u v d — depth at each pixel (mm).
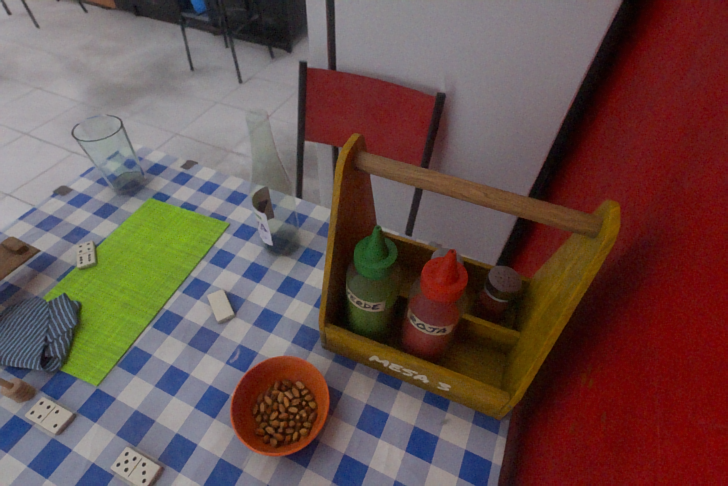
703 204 263
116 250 600
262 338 514
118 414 451
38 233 623
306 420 443
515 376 418
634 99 519
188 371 484
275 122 2122
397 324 522
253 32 2670
